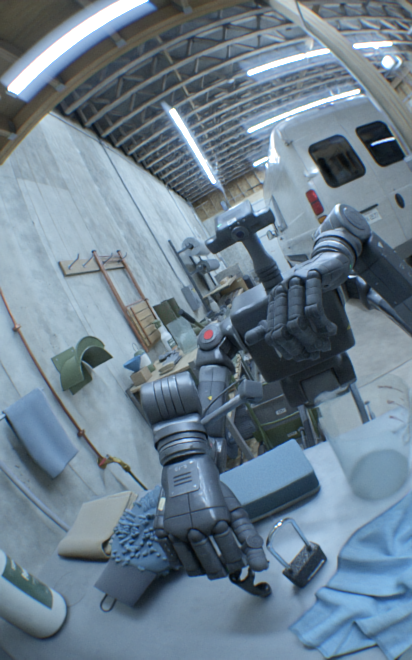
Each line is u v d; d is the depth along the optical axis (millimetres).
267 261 636
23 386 888
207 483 222
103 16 470
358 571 159
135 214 3092
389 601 96
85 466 967
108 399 1325
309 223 3055
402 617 60
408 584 92
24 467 713
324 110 2209
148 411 303
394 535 169
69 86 887
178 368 1403
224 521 185
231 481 381
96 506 506
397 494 225
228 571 171
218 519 184
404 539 157
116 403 1367
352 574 160
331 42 572
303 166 2480
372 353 2013
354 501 263
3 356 854
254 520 324
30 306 1096
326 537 235
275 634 126
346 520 242
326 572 184
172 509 204
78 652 116
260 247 626
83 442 1032
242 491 347
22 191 1287
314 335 237
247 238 620
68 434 981
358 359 2078
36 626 138
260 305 635
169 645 141
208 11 652
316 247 306
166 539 190
